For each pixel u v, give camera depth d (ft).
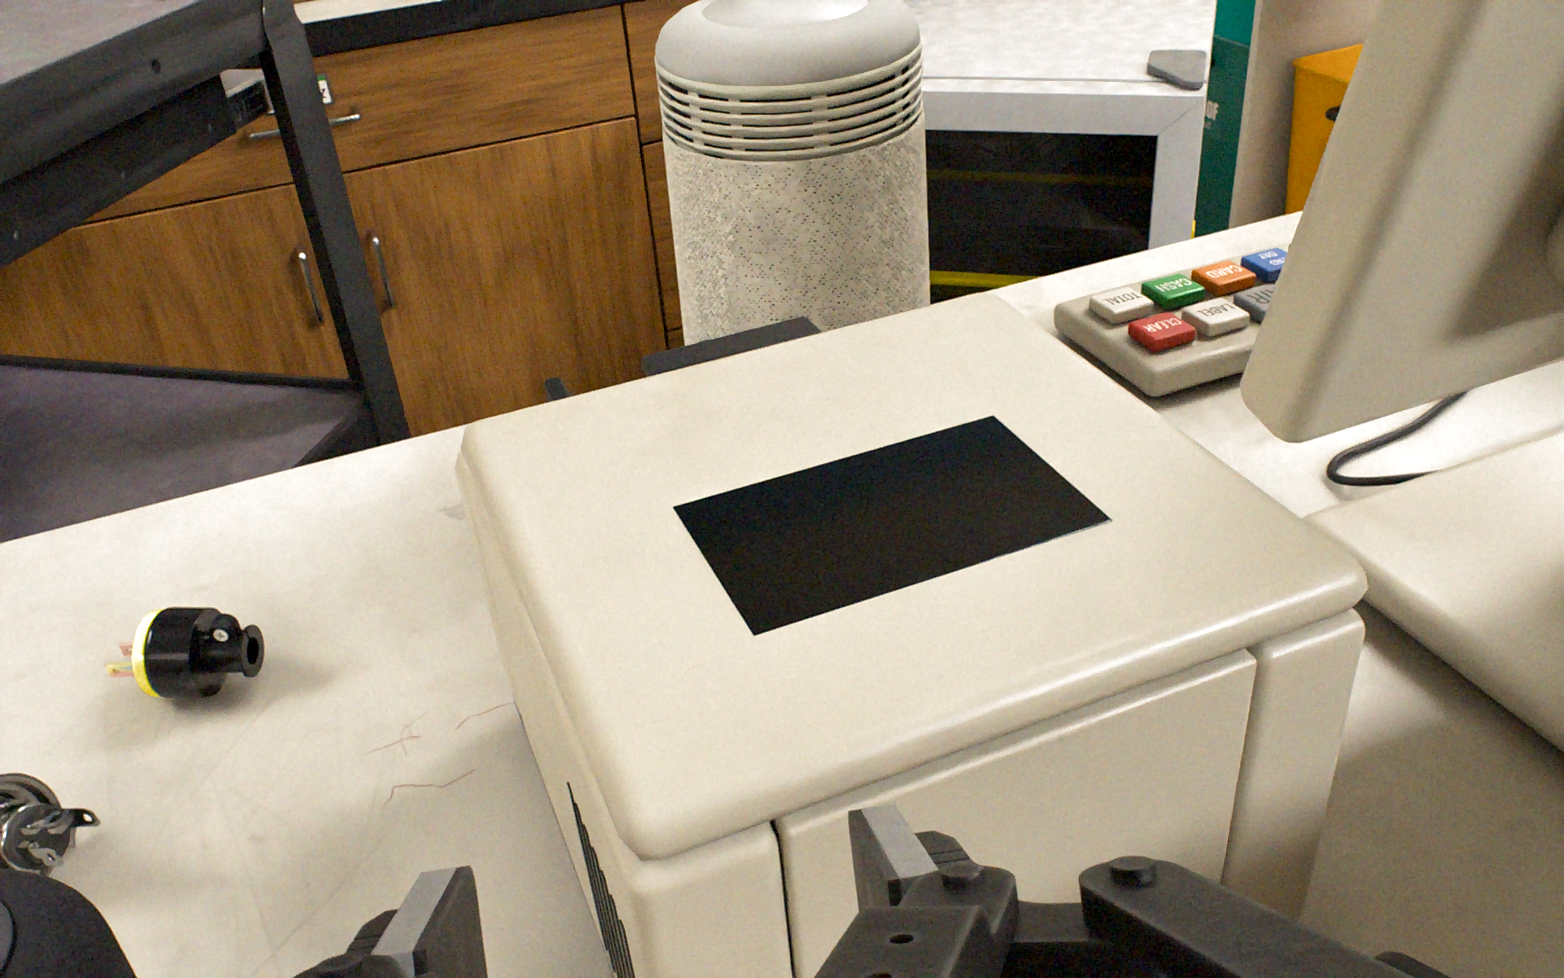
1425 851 1.405
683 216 1.992
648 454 1.242
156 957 1.411
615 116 5.897
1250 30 9.056
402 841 1.522
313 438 3.983
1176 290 2.341
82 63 2.890
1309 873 1.218
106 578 2.006
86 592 1.979
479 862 1.488
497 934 1.404
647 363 1.412
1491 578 1.657
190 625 1.701
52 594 1.982
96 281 5.409
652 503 1.173
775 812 0.900
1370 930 1.329
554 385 1.916
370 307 4.024
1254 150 7.767
